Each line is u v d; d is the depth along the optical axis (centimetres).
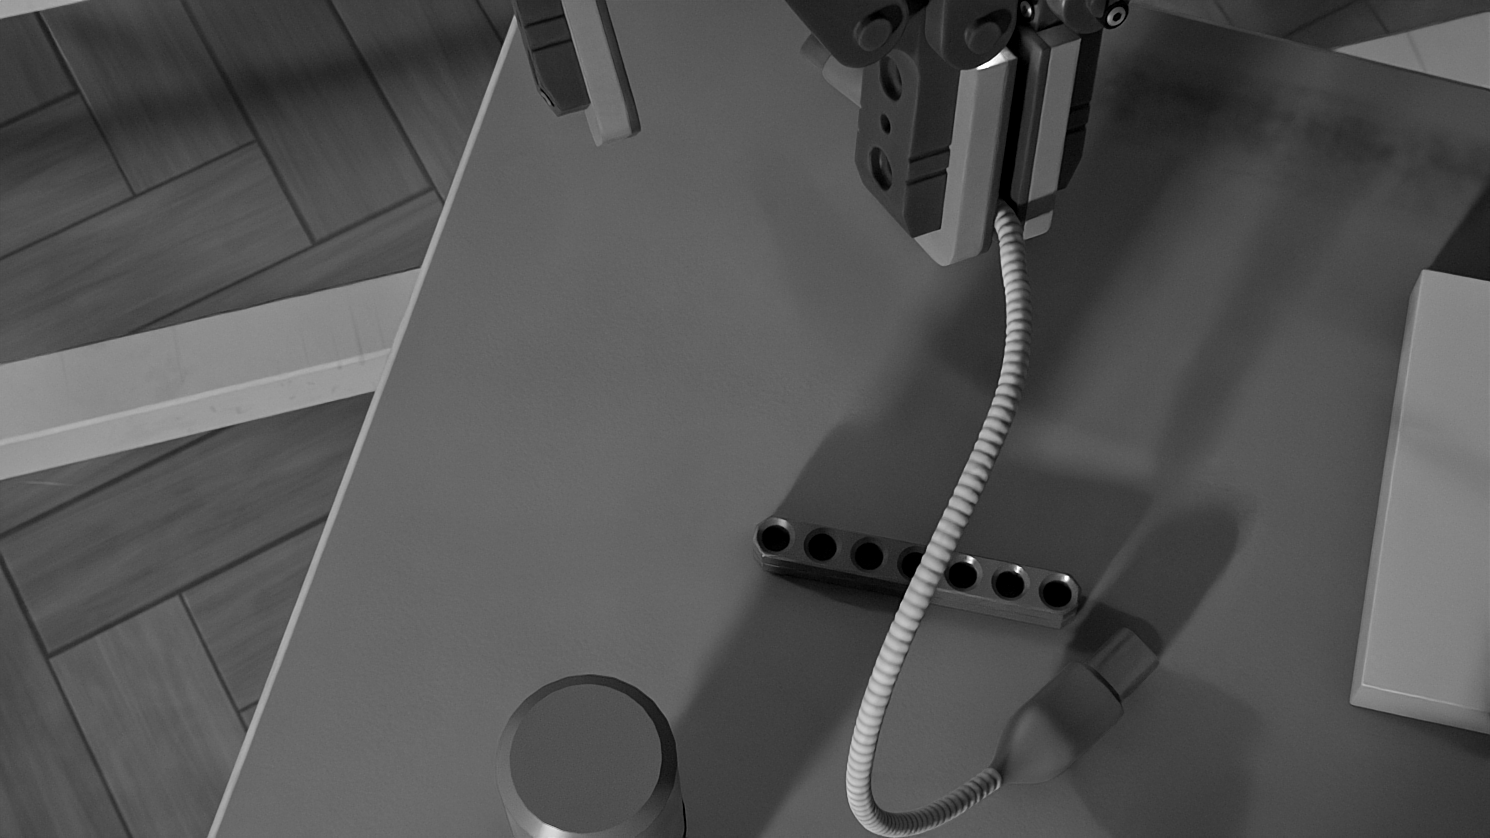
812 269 52.0
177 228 132.4
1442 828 48.1
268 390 107.6
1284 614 49.5
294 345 107.4
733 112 53.2
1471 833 48.1
